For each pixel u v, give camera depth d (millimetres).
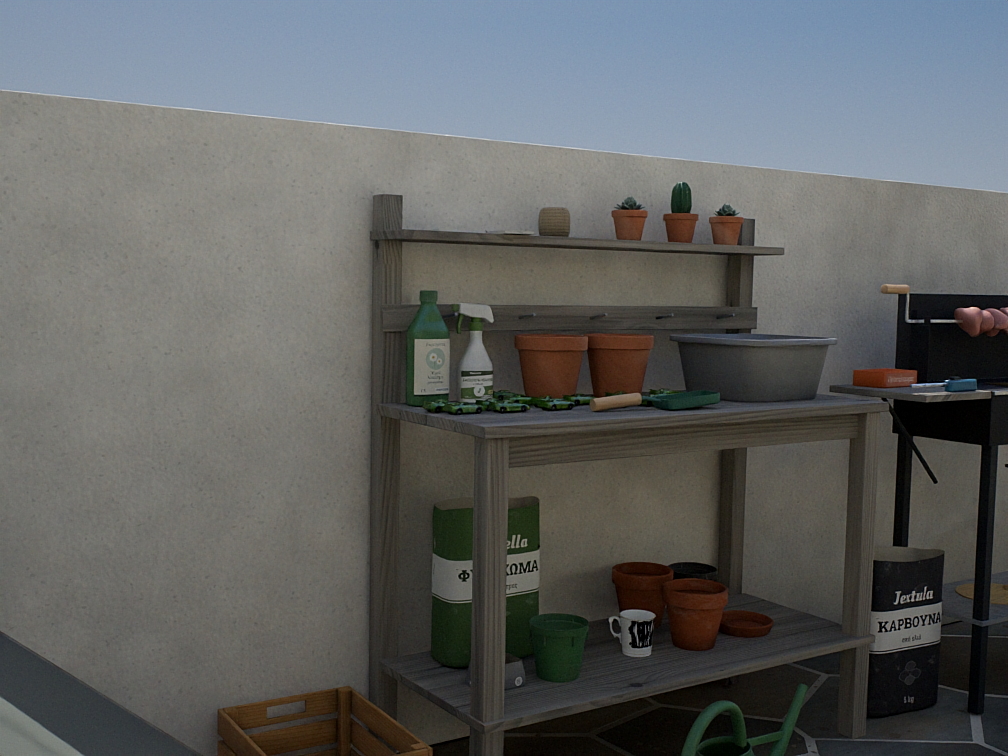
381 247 2507
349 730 2528
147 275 2293
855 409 2720
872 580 2944
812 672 3332
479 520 2202
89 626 2285
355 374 2564
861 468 2784
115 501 2294
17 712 1431
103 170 2230
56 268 2197
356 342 2559
